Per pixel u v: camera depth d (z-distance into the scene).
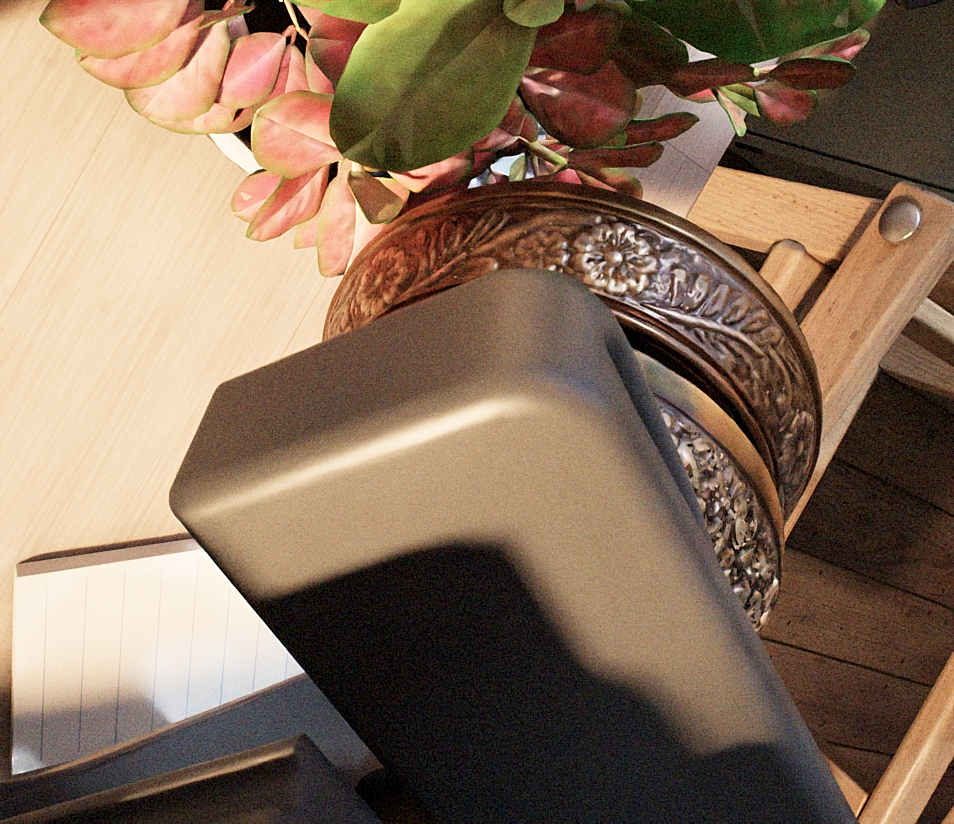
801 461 0.185
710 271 0.176
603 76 0.190
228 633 0.353
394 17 0.140
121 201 0.301
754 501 0.157
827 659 1.905
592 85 0.190
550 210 0.178
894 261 0.397
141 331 0.315
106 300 0.307
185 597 0.340
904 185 0.409
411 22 0.141
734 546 0.153
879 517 1.850
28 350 0.300
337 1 0.134
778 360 0.178
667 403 0.153
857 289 0.405
